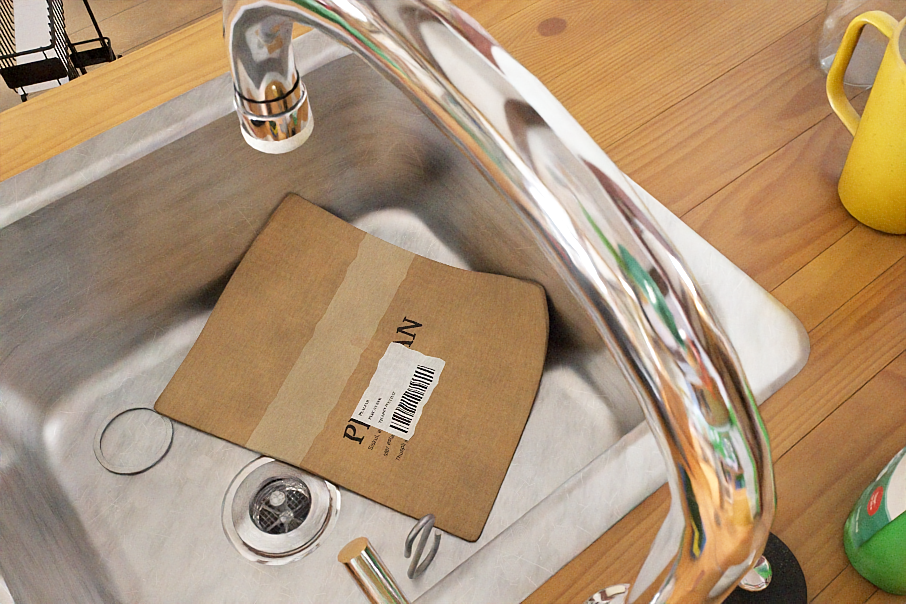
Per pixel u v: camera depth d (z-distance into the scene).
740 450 0.175
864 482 0.450
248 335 0.713
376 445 0.658
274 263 0.726
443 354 0.702
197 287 0.709
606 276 0.169
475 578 0.424
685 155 0.581
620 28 0.656
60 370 0.671
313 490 0.641
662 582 0.224
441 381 0.688
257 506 0.659
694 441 0.174
